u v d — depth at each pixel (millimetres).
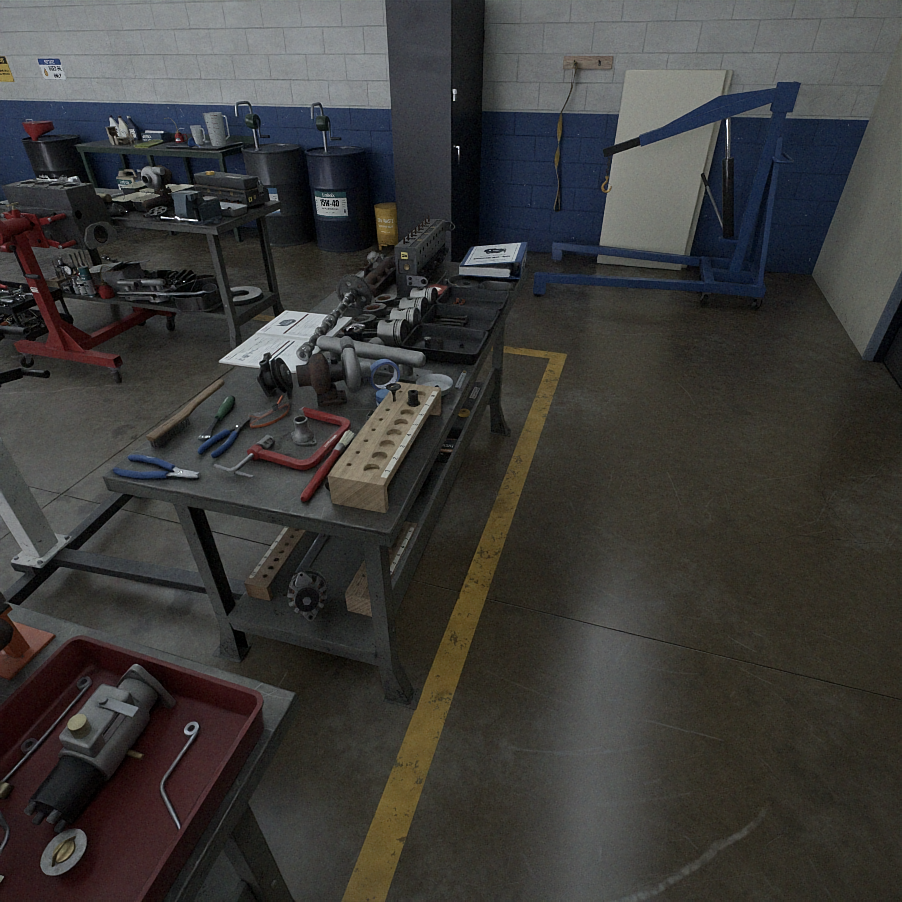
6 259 5567
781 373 3554
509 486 2654
